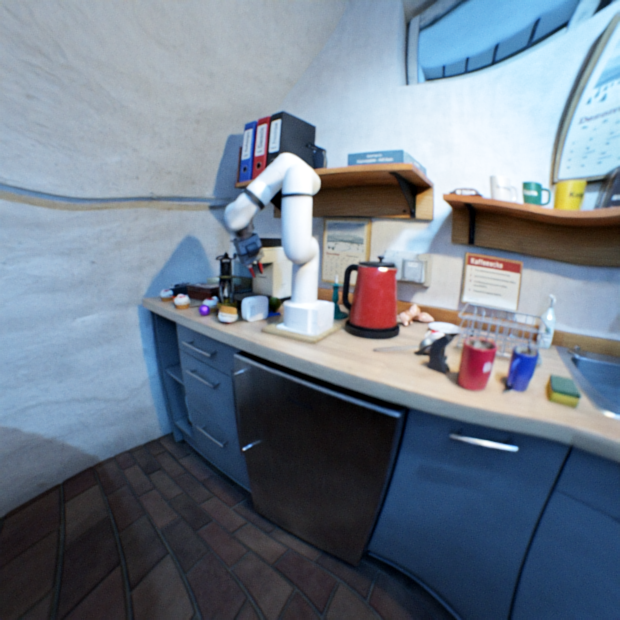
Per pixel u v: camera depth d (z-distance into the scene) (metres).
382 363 0.706
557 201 0.646
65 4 0.659
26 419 0.925
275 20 0.918
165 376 1.438
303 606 0.694
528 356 0.501
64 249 0.901
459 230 0.986
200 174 1.350
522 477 0.468
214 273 1.749
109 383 1.240
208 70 0.927
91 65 0.721
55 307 0.933
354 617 0.677
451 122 0.909
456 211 0.976
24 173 0.737
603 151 0.642
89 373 1.134
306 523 0.880
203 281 1.704
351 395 0.677
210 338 1.023
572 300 0.772
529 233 0.820
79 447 1.085
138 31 0.738
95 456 1.150
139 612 0.688
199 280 1.676
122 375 1.317
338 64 1.108
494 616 0.559
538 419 0.412
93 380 1.153
